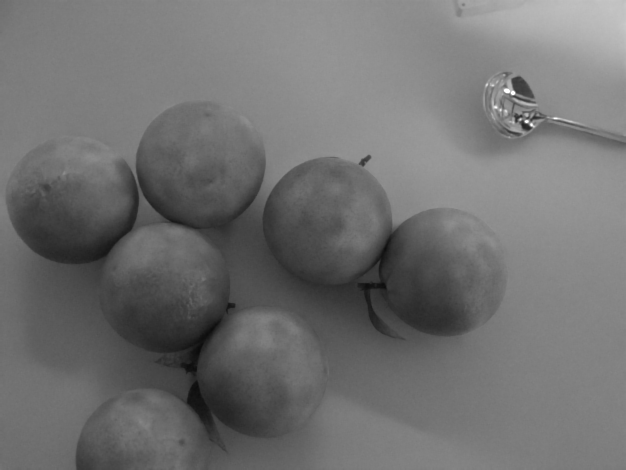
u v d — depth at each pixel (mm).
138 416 581
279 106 699
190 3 717
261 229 680
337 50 708
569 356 660
